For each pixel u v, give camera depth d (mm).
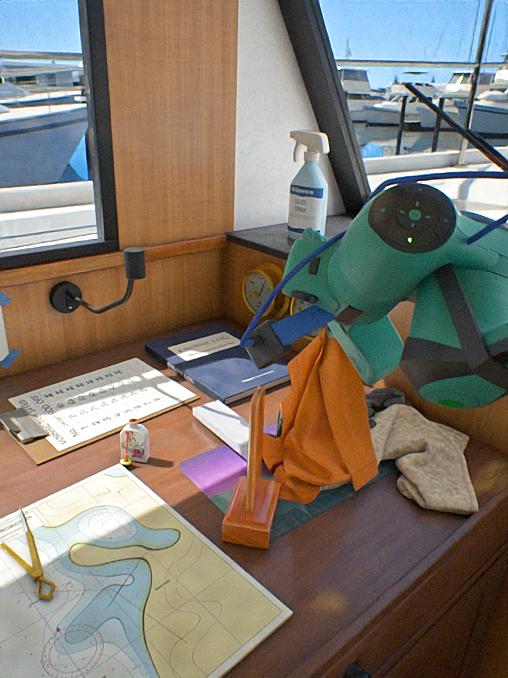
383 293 517
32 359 1120
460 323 460
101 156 1070
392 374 1057
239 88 1233
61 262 1079
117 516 734
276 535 719
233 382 1061
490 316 472
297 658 564
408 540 720
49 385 1056
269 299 555
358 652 590
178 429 939
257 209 1390
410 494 789
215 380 1066
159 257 1225
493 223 440
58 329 1136
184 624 589
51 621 587
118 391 1041
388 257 464
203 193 1263
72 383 1064
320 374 771
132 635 575
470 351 444
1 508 749
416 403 1031
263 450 820
